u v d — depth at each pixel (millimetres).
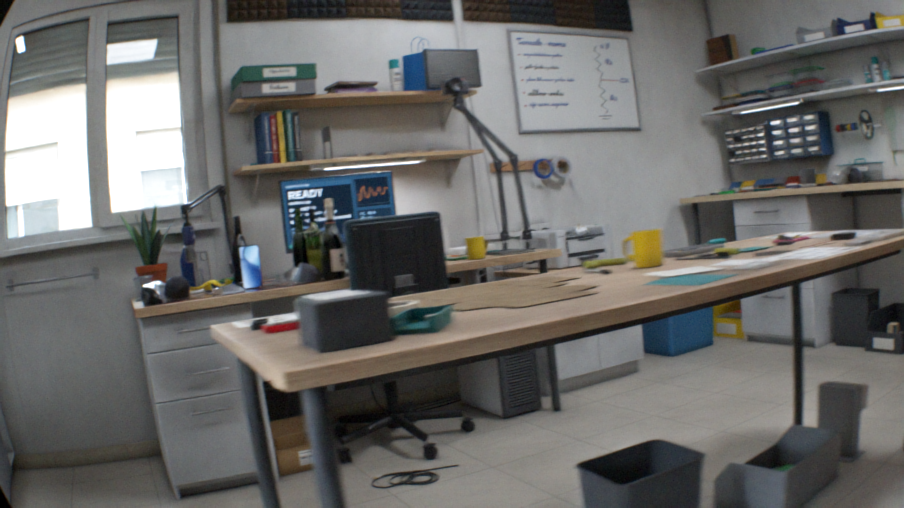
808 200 3606
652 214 4391
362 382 1102
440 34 3705
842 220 3786
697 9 4652
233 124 3195
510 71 3908
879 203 3691
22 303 2698
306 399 1002
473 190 3792
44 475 2590
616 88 4257
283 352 1079
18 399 2659
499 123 3871
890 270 3665
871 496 1700
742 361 3655
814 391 2881
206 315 2475
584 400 3350
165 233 2990
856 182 3508
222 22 3156
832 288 3723
